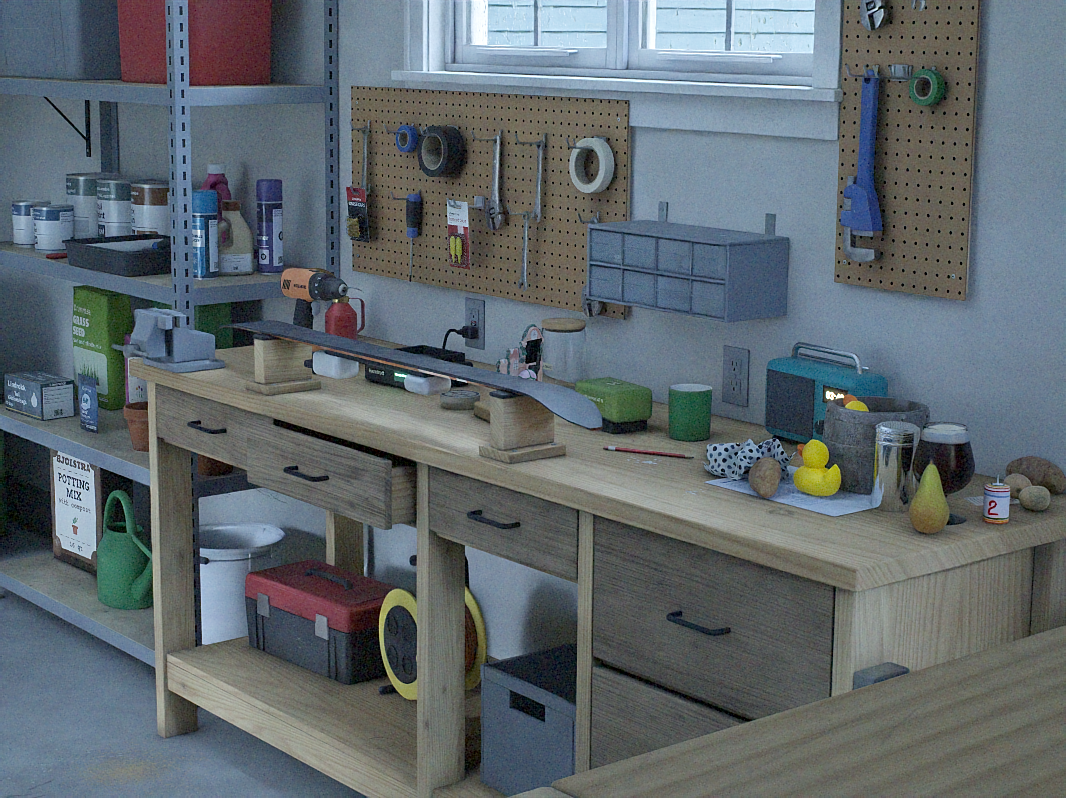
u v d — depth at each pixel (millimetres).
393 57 4632
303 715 4182
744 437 3695
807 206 3663
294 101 4751
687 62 3951
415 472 3713
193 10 4683
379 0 4651
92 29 5076
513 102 4267
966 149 3335
